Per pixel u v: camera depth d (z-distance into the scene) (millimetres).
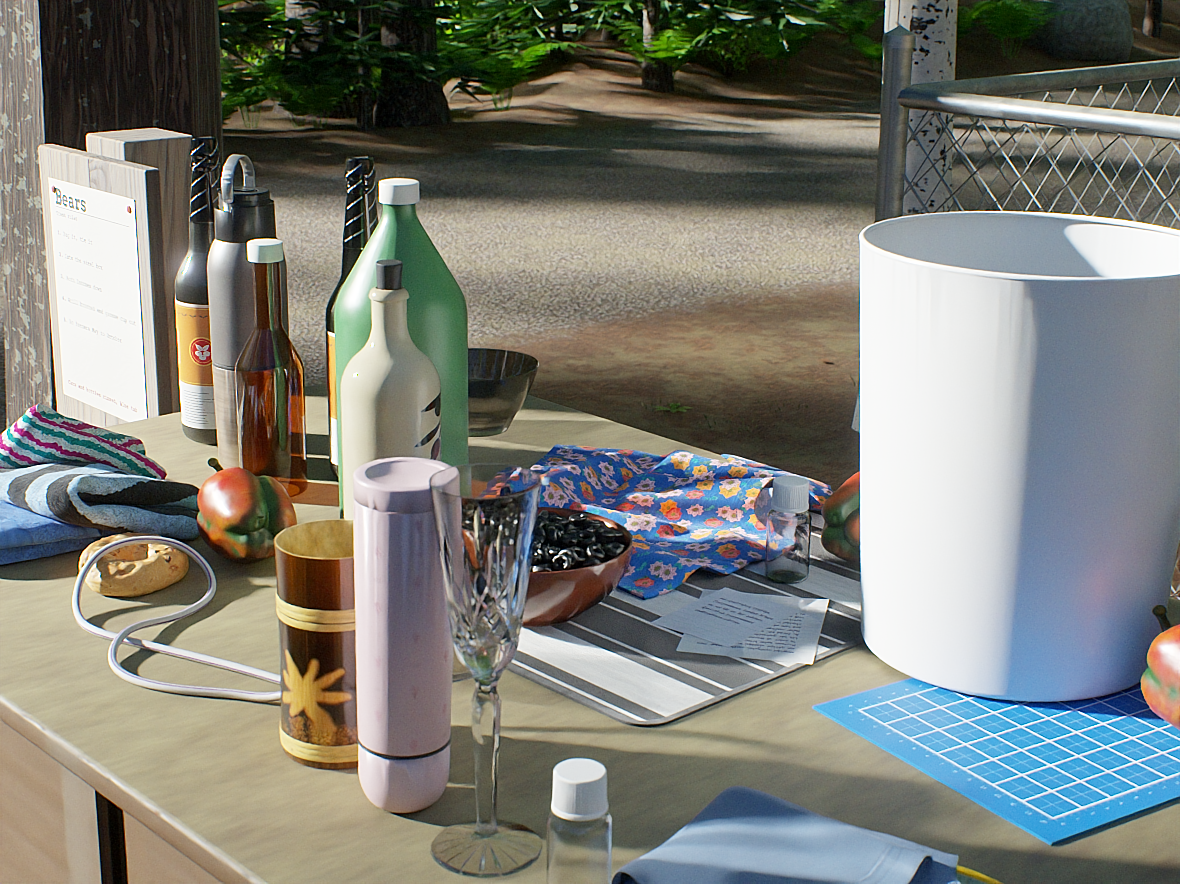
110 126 3240
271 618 1405
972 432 1215
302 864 1054
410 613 1061
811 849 1026
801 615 1417
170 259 2106
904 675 1318
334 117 12791
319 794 1135
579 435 1882
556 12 13761
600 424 1921
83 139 3233
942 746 1205
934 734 1222
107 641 1359
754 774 1169
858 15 15918
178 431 1877
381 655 1071
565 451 1812
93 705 1253
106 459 1627
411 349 1390
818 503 1620
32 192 3298
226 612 1415
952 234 1398
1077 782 1159
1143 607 1268
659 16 12959
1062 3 16569
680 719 1244
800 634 1381
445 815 1112
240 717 1238
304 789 1141
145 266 2008
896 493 1274
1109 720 1246
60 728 1219
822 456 5337
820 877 999
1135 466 1217
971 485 1227
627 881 1011
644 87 13784
